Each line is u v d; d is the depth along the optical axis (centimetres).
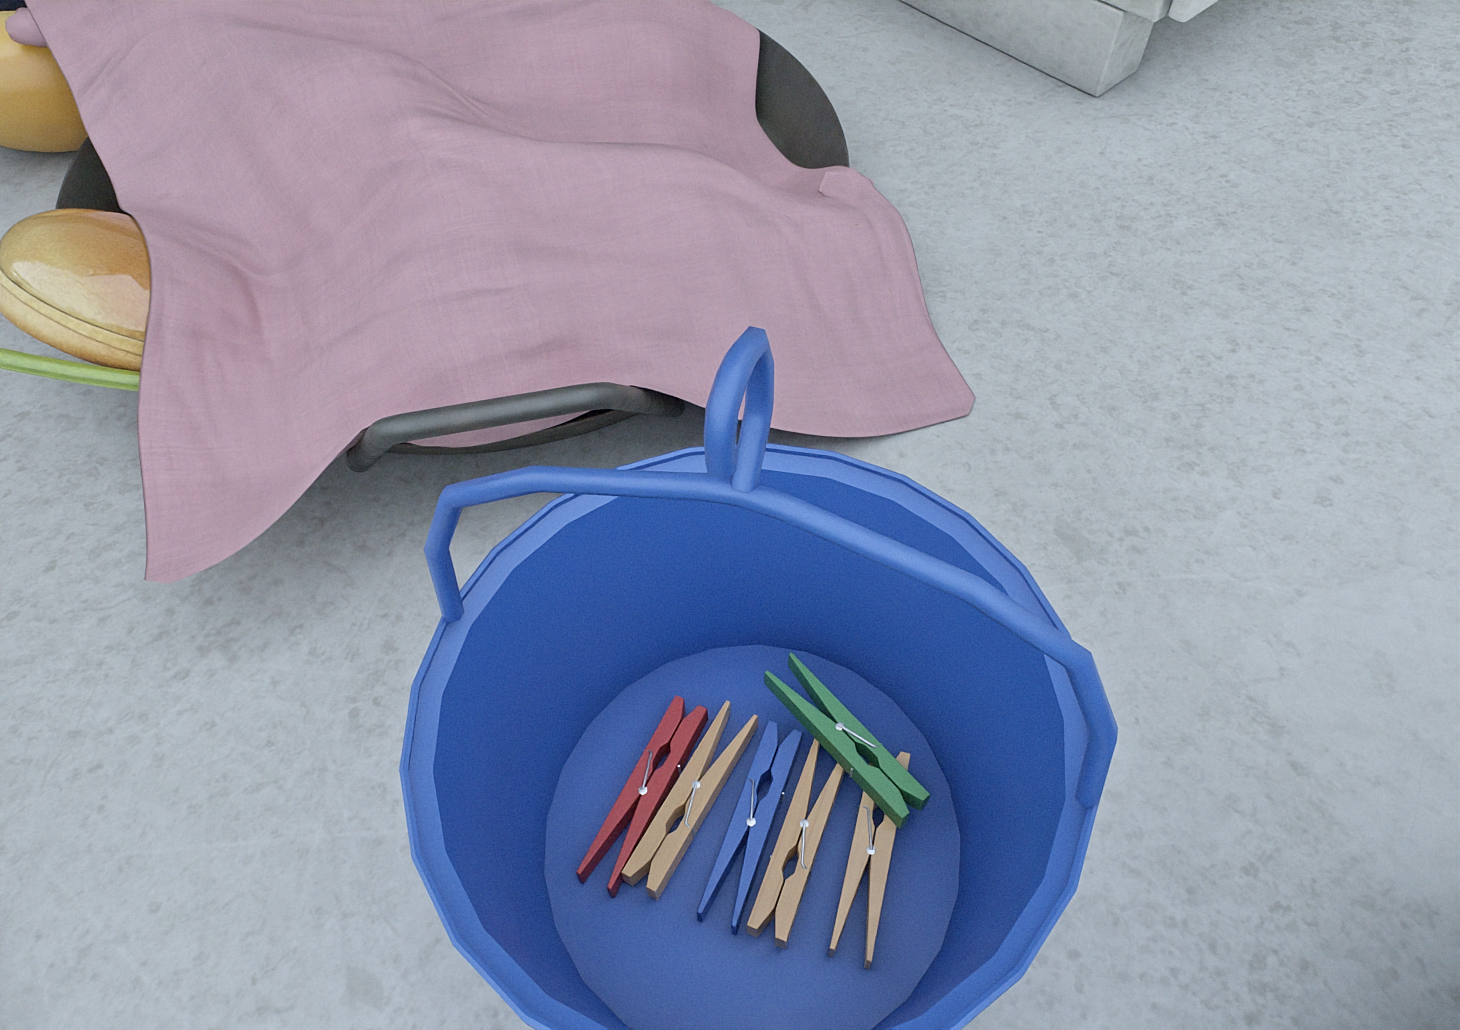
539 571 33.2
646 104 57.2
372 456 39.6
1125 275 54.6
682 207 47.7
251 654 41.9
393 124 47.1
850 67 66.8
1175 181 59.0
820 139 58.6
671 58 57.5
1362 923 35.3
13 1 61.9
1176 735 39.2
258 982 34.7
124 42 53.0
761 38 63.0
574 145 48.6
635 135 56.9
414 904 35.9
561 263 45.1
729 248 47.9
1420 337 51.2
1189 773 38.3
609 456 47.8
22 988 34.9
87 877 36.9
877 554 21.0
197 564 38.7
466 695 30.9
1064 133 62.1
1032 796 30.1
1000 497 46.0
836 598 38.1
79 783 38.9
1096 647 41.4
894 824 35.8
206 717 40.3
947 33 68.8
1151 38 67.5
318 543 45.1
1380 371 50.0
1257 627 41.9
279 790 38.5
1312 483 46.2
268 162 49.3
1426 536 44.4
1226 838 36.9
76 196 54.6
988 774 34.1
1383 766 38.5
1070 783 27.7
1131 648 41.4
